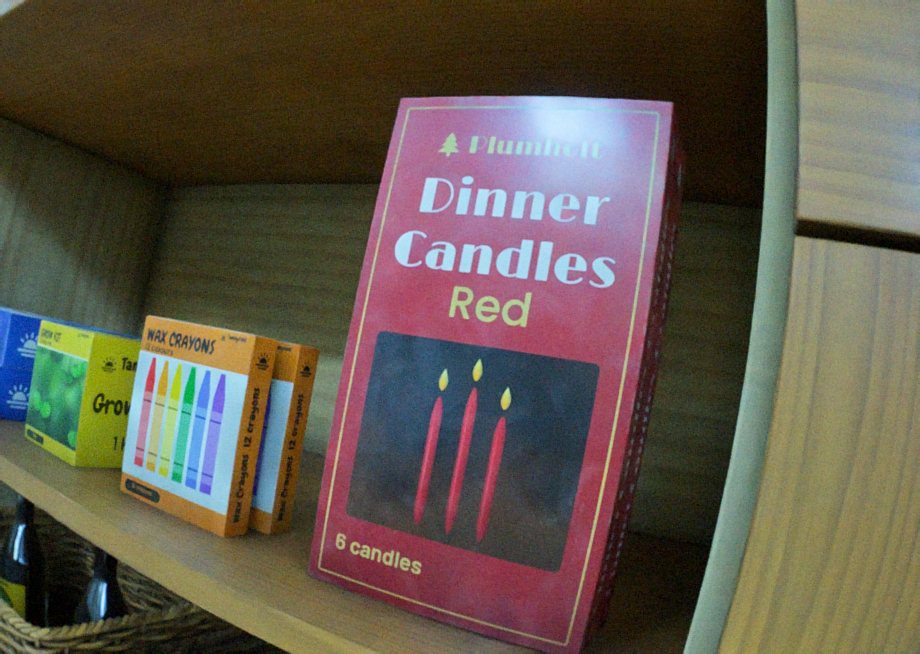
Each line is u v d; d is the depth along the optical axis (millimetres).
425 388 315
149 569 305
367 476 321
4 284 755
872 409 158
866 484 156
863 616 150
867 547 153
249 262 906
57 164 801
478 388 305
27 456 408
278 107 610
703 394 637
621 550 326
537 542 284
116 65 529
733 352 630
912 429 152
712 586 189
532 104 313
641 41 384
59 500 347
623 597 387
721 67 388
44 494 355
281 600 282
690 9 333
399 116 342
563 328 293
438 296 319
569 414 287
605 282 288
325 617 274
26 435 465
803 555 161
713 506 617
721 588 188
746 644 163
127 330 974
